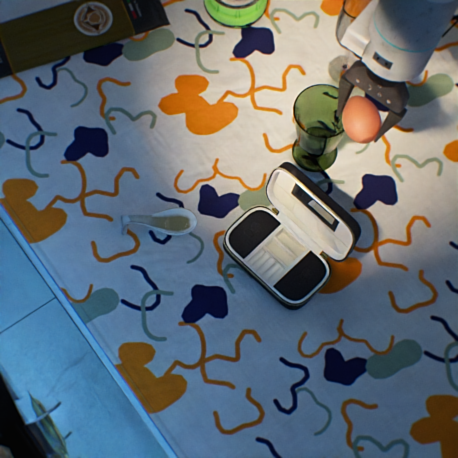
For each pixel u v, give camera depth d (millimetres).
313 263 2184
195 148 2286
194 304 2178
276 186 2195
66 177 2259
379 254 2220
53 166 2266
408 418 2115
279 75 2344
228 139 2294
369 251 2222
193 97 2323
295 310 2179
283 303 2169
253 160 2280
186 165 2273
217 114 2312
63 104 2312
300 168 2277
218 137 2295
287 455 2087
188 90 2328
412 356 2154
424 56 1806
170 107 2315
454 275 2209
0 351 3015
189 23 2380
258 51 2362
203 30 2375
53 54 2328
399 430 2107
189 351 2148
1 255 3104
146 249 2213
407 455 2092
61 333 3035
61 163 2269
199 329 2162
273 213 2216
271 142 2294
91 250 2210
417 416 2116
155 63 2347
